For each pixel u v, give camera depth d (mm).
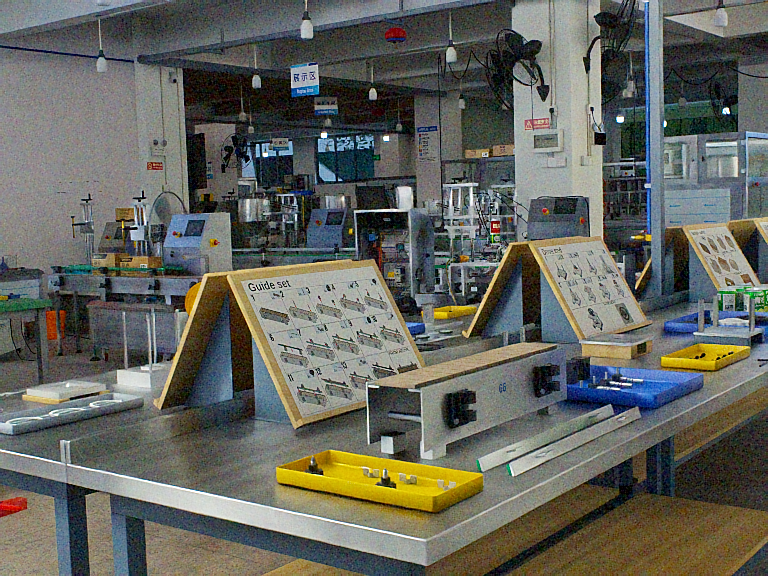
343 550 1409
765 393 5262
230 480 1579
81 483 1698
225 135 20841
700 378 2188
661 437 1877
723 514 3308
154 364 2535
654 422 1884
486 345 2779
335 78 14800
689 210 9377
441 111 17233
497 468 1598
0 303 5507
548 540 3256
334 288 2172
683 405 2026
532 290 3249
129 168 12235
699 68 16782
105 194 11965
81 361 8732
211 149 20683
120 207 12143
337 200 12257
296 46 13725
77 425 2027
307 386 1962
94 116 11813
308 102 19215
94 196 11841
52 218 11396
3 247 10919
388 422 1740
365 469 1564
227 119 20874
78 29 11608
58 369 8324
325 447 1774
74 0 9750
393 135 25664
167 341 8137
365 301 2227
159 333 8187
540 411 1988
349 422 1971
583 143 9222
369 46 12983
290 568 2946
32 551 3839
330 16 10616
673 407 2010
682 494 4292
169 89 12483
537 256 2911
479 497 1445
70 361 8753
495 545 3084
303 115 22089
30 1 10173
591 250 3178
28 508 4405
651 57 3820
